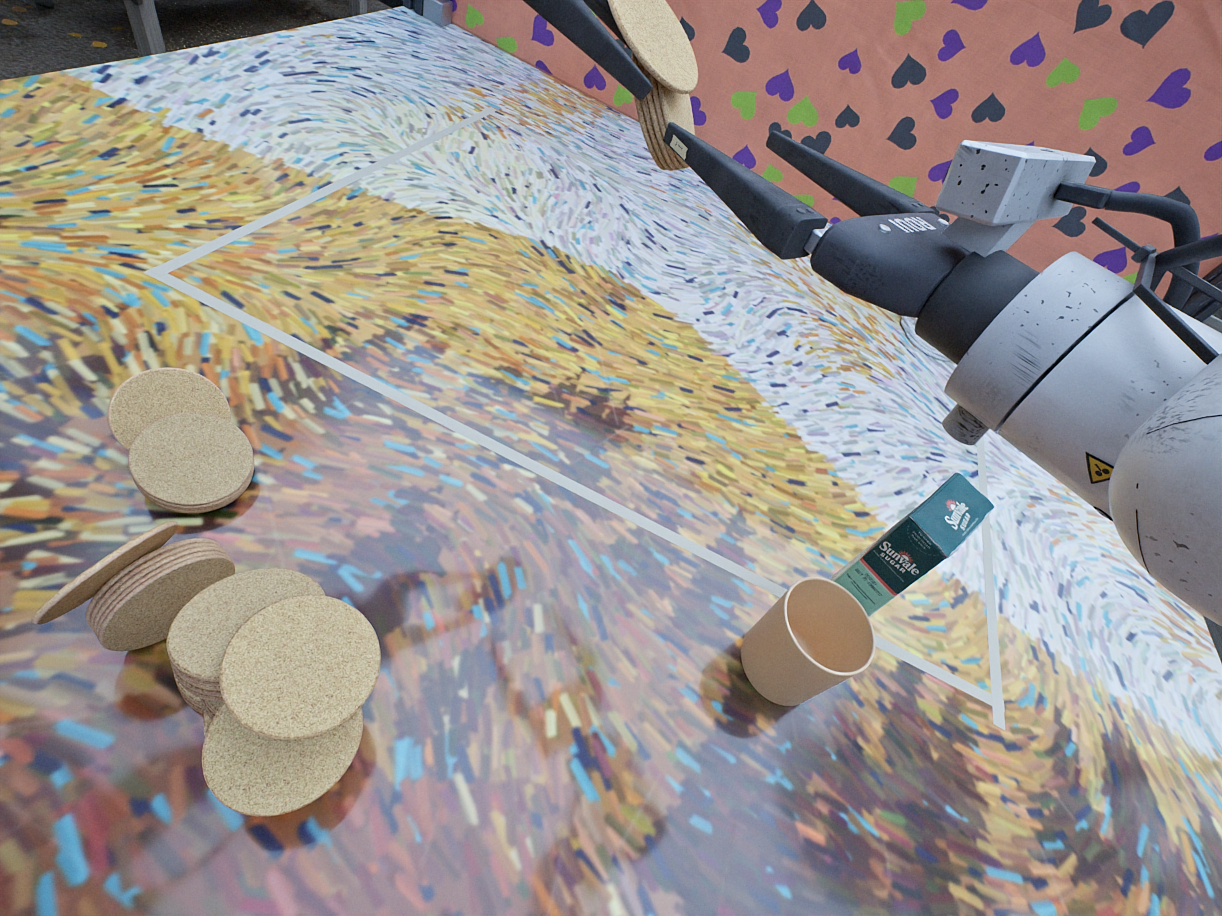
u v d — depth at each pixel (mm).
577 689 466
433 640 453
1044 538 774
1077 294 232
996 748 555
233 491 456
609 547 554
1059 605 704
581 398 660
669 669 500
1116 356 222
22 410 462
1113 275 240
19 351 490
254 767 316
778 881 428
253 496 476
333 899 348
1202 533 147
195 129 730
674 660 506
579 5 289
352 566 468
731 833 437
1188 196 959
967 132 1002
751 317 870
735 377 771
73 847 331
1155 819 565
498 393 626
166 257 595
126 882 328
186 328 552
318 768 330
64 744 354
